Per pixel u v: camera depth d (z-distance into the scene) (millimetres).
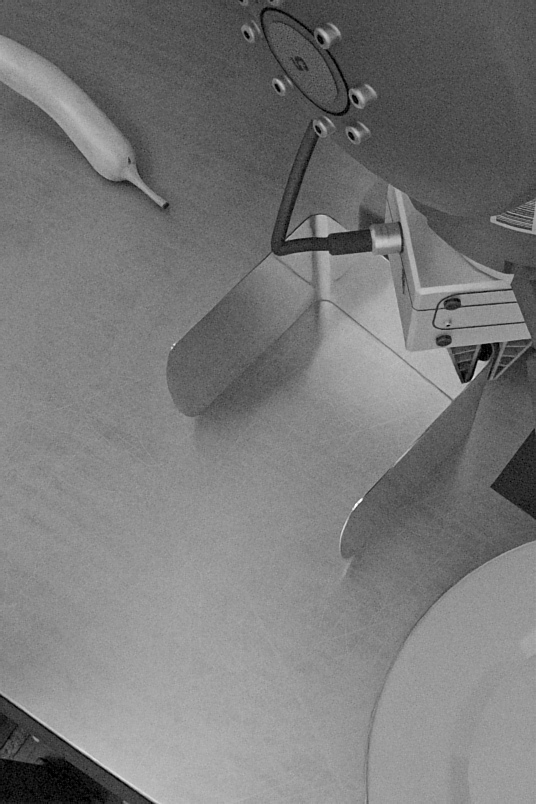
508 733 469
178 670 496
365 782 452
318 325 556
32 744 1333
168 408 543
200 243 578
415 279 358
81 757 486
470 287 356
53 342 561
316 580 507
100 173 586
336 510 519
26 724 494
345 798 469
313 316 558
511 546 507
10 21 648
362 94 203
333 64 206
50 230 587
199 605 506
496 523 512
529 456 521
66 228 587
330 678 490
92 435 540
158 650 500
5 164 606
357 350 549
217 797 473
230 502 523
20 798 983
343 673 490
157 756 481
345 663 492
